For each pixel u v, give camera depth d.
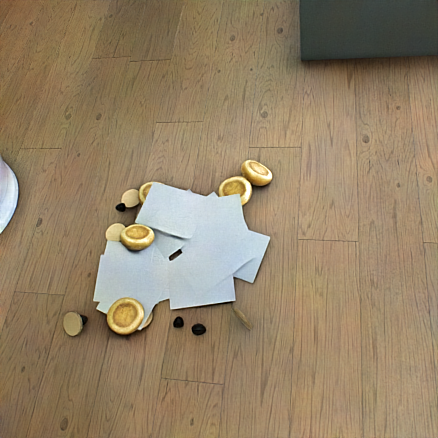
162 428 0.893
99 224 1.139
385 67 1.215
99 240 1.117
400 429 0.823
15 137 1.330
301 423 0.855
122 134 1.264
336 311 0.940
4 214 1.166
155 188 1.110
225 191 1.080
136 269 1.041
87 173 1.221
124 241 1.026
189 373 0.933
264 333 0.944
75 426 0.922
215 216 1.059
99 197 1.177
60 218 1.168
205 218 1.062
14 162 1.285
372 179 1.066
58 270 1.098
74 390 0.957
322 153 1.123
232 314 0.974
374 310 0.928
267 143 1.165
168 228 1.064
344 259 0.988
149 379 0.941
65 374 0.976
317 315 0.943
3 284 1.106
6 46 1.539
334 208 1.049
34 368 0.994
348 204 1.047
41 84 1.418
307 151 1.133
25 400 0.965
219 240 1.034
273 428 0.859
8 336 1.040
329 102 1.192
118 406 0.926
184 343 0.963
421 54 1.208
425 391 0.844
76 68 1.425
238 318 0.968
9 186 1.188
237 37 1.364
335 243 1.009
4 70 1.482
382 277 0.956
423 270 0.948
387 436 0.821
